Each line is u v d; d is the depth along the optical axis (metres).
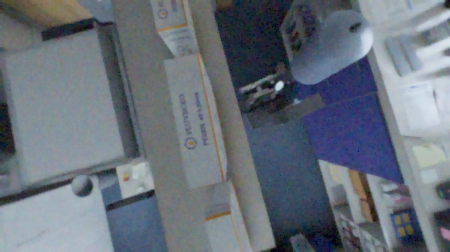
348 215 1.339
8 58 0.397
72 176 0.376
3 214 0.936
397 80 0.717
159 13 0.229
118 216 1.621
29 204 1.058
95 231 1.449
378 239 1.045
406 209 0.965
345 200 1.501
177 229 0.310
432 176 0.692
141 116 0.322
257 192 0.313
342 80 0.966
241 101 1.675
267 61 1.696
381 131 0.804
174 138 0.319
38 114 0.389
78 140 0.385
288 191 1.624
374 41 0.727
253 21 1.720
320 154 1.433
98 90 0.392
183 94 0.172
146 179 0.888
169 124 0.321
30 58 0.397
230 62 1.698
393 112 0.711
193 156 0.168
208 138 0.169
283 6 1.727
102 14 1.267
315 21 1.292
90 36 0.399
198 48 0.315
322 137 1.333
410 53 0.717
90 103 0.390
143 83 0.326
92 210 1.473
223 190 0.239
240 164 0.316
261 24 1.718
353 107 0.937
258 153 1.646
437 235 0.681
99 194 1.610
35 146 0.385
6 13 1.467
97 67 0.395
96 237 1.444
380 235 1.071
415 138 0.703
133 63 0.328
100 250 1.450
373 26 0.730
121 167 0.892
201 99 0.171
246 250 0.195
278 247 1.503
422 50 0.723
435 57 0.721
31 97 0.392
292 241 1.538
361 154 0.969
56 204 1.208
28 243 1.007
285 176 1.632
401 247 0.953
